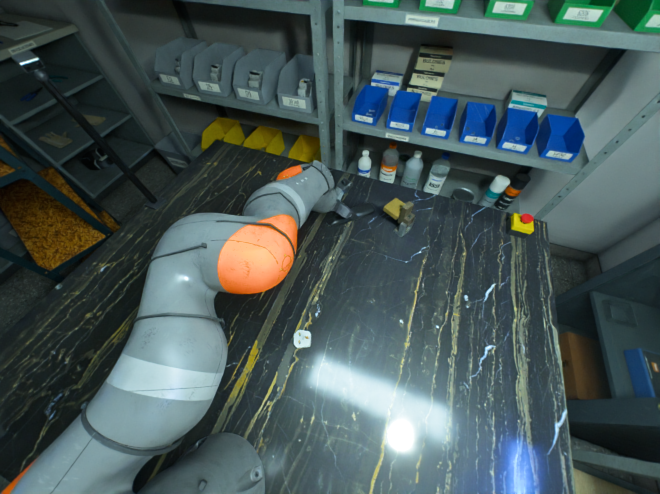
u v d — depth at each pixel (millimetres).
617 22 642
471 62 1068
